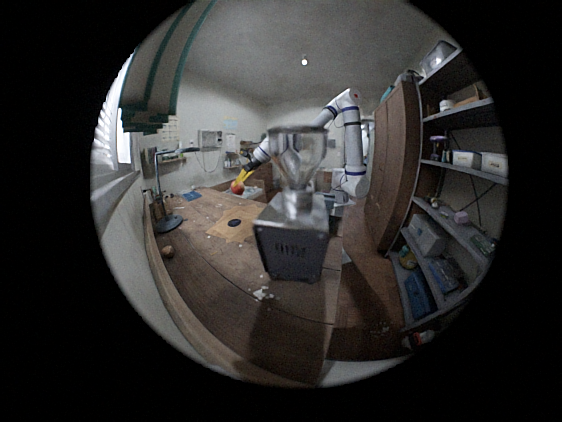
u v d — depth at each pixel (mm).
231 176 2267
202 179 1596
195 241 294
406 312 253
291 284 215
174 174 1090
